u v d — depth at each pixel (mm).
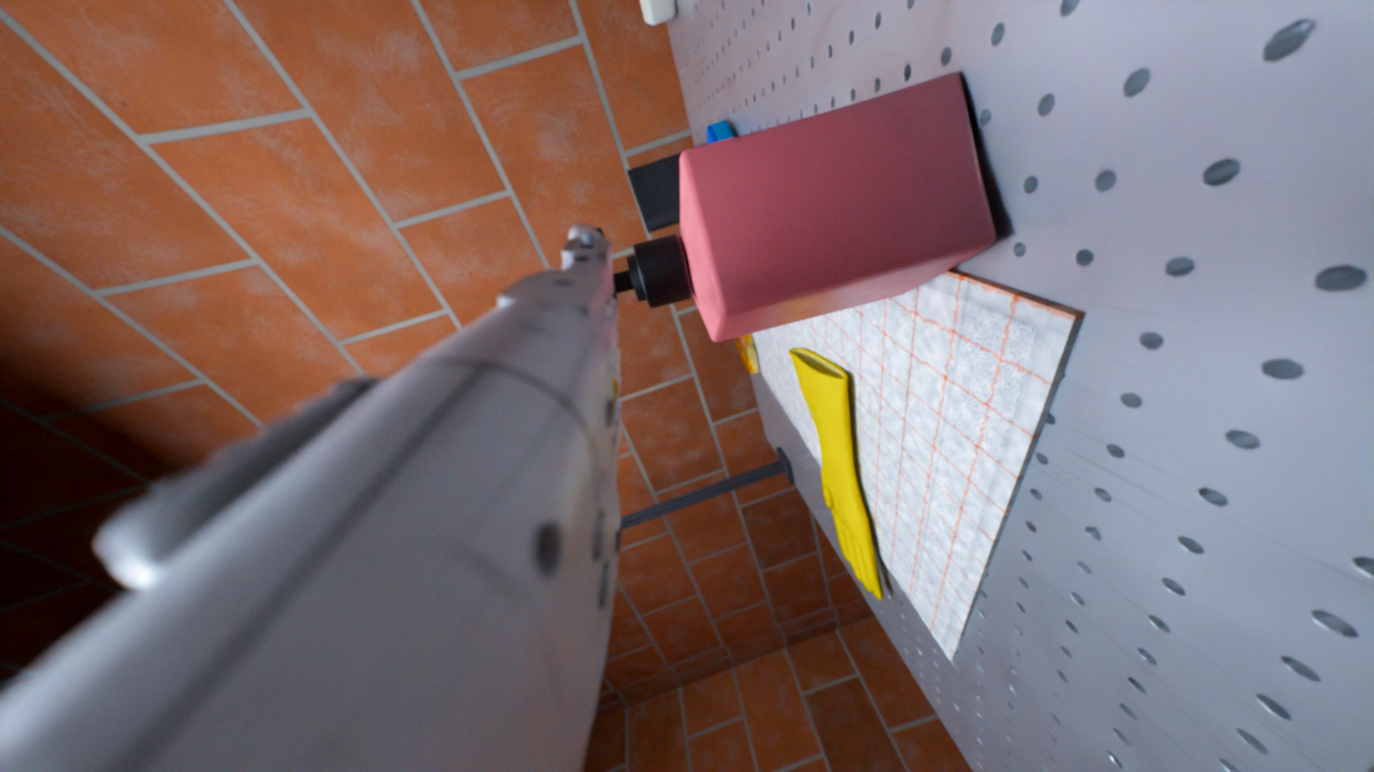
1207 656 181
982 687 372
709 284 187
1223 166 130
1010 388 208
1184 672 192
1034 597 258
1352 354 119
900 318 277
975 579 304
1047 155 163
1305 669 159
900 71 217
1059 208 164
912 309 261
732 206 181
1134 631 205
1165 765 225
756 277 181
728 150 182
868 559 482
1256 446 142
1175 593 180
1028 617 271
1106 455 181
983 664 353
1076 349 176
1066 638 247
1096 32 142
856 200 182
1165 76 131
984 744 415
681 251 203
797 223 181
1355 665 146
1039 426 203
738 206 181
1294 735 169
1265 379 133
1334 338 121
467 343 56
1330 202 115
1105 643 223
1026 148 169
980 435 241
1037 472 218
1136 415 165
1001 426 223
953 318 229
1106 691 237
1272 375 132
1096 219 154
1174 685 199
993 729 384
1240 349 134
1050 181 164
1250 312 130
